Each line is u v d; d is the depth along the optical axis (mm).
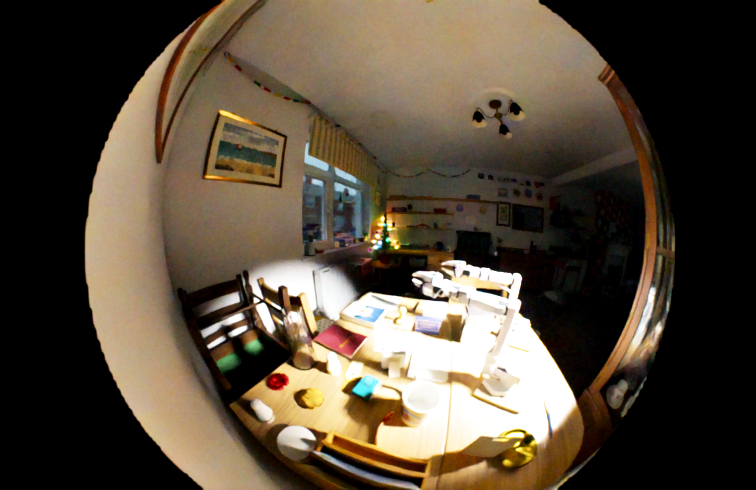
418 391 275
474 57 429
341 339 514
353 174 1811
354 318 637
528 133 1030
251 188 762
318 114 1107
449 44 384
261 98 590
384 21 273
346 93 961
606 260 1165
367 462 104
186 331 320
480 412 212
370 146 2105
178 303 354
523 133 1073
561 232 1971
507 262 2221
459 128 1403
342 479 75
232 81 338
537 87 407
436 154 2249
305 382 323
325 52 484
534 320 1411
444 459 120
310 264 1375
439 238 3026
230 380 387
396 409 264
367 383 326
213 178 502
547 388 183
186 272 418
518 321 436
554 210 1908
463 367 376
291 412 220
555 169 1489
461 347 468
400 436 191
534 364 289
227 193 614
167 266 304
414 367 399
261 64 407
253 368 517
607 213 1067
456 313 706
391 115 1326
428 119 1339
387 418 227
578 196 1620
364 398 282
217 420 77
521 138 1181
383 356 378
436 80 756
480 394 257
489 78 569
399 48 488
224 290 613
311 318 597
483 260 2415
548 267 1895
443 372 365
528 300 1965
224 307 596
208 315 489
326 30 302
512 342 415
